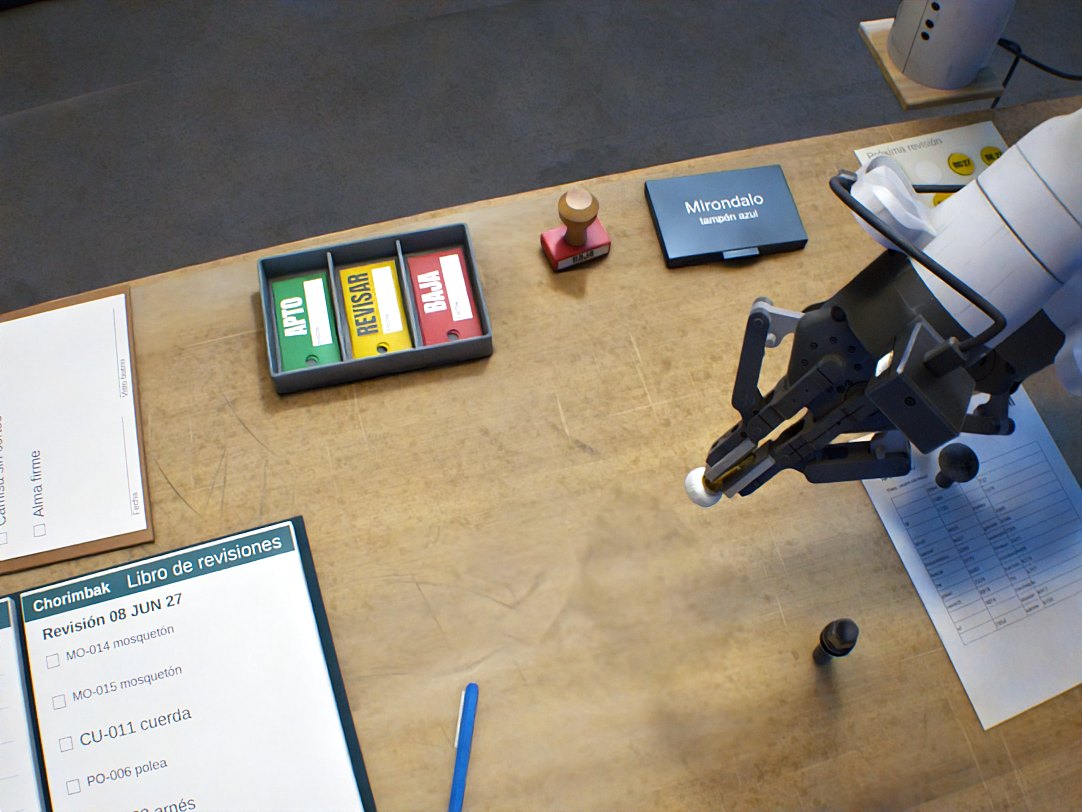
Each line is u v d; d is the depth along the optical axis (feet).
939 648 2.552
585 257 2.957
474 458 2.742
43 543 2.608
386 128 6.925
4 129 6.932
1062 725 2.471
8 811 2.304
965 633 2.561
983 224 1.692
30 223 6.602
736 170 3.070
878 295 1.807
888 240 1.701
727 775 2.425
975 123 3.242
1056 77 7.282
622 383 2.836
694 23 7.370
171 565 2.562
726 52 7.259
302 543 2.631
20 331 2.860
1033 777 2.419
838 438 2.781
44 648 2.467
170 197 6.685
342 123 6.940
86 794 2.329
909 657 2.542
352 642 2.542
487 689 2.501
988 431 2.301
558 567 2.627
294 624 2.509
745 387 1.993
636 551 2.647
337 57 7.187
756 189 3.044
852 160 3.162
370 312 2.886
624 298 2.943
